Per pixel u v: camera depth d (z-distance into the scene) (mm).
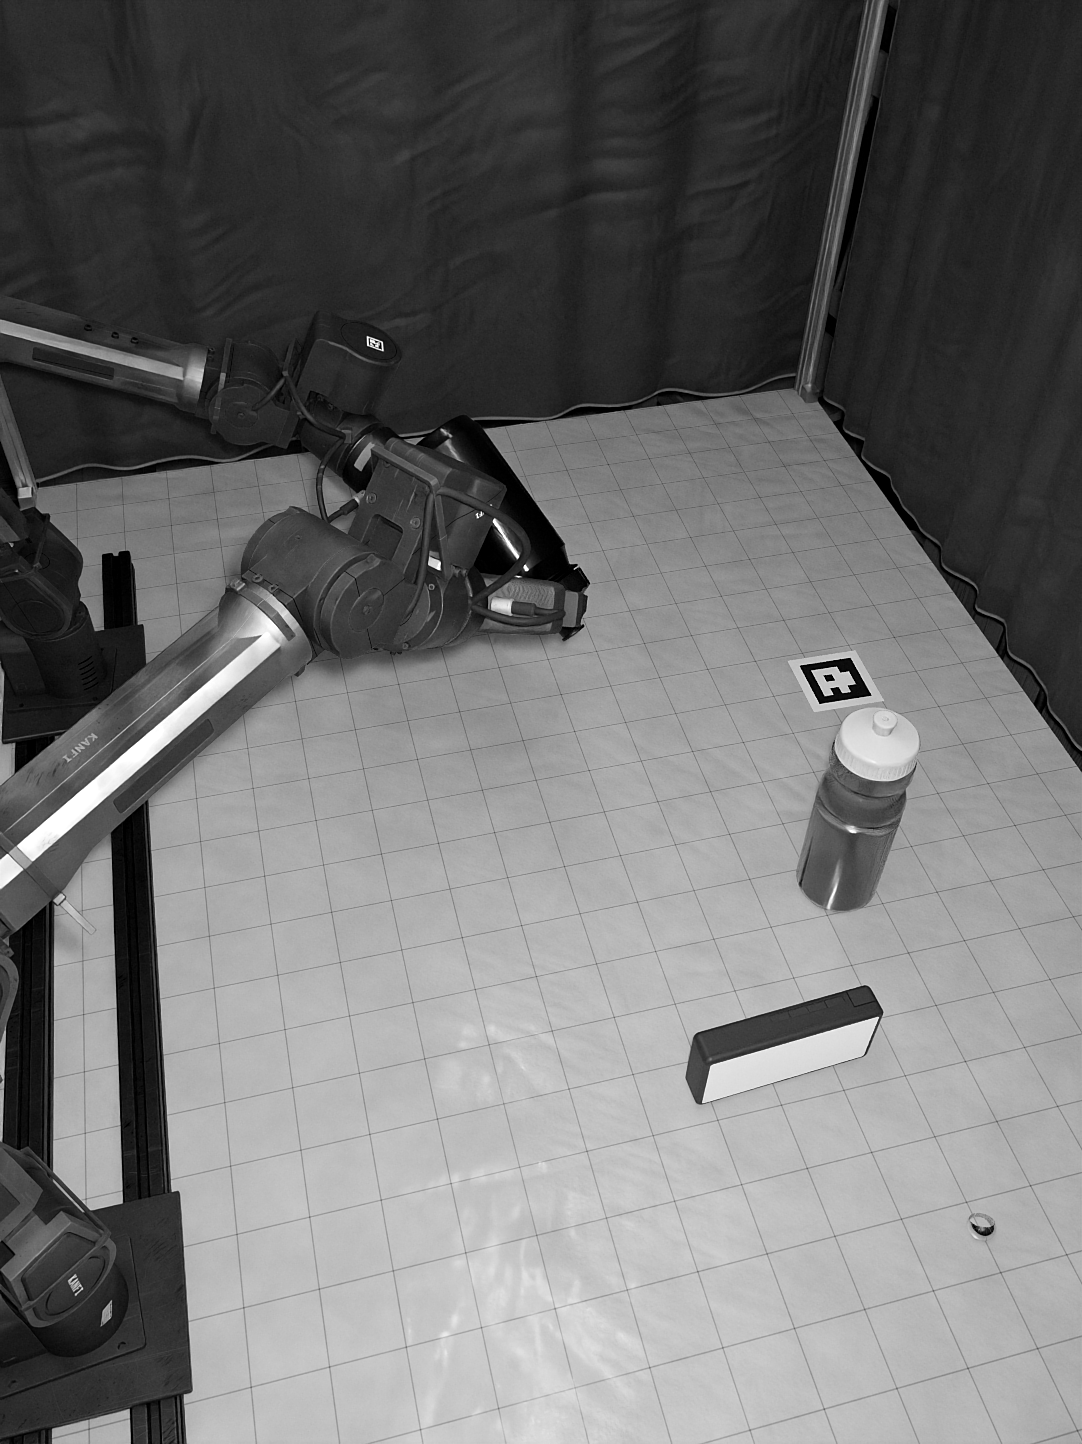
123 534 1505
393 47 1315
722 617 1421
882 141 1465
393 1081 1036
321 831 1209
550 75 1370
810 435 1662
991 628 1667
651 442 1646
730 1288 929
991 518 1397
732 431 1665
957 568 1467
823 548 1505
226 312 1472
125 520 1523
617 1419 869
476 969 1108
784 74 1431
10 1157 703
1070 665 1280
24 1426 828
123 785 614
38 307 1015
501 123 1405
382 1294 922
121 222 1385
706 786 1253
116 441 1559
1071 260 1182
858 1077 1044
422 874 1176
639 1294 925
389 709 1318
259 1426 863
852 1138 1008
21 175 1326
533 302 1557
